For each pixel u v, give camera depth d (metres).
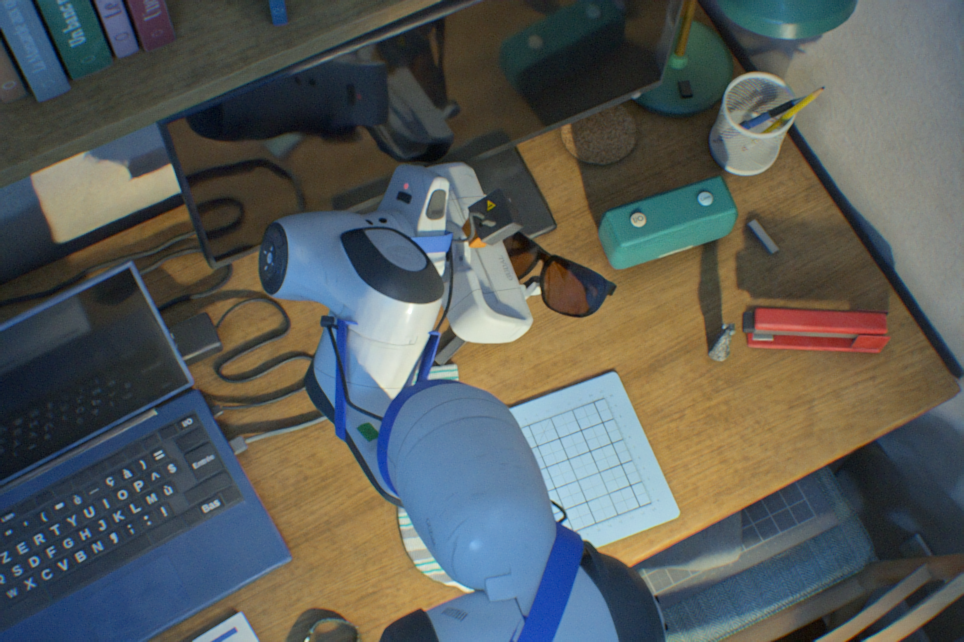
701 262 1.694
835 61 1.620
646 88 1.652
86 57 1.079
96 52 1.080
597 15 1.450
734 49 1.837
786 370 1.648
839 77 1.628
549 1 1.384
